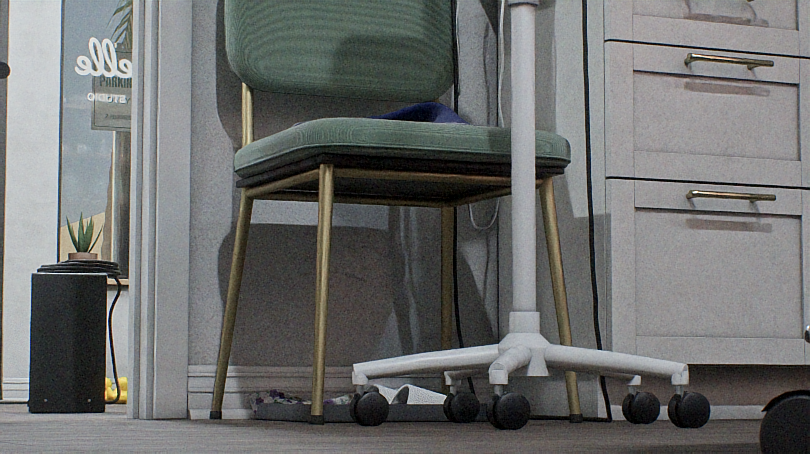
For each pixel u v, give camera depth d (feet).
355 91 10.200
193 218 10.176
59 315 12.516
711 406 10.096
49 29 22.622
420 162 8.918
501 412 7.465
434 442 5.722
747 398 10.199
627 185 9.743
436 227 10.797
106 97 23.415
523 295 8.263
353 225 10.576
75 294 12.547
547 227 9.244
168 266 10.049
